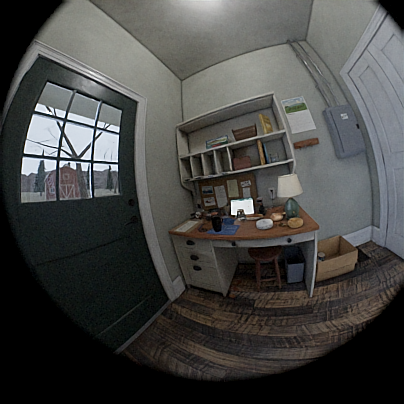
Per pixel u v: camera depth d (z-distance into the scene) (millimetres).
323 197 970
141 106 968
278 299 556
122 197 681
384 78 340
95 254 374
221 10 770
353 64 585
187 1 613
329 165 977
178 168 1391
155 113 1168
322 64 1019
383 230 477
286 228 654
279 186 814
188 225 1047
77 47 318
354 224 770
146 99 1021
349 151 808
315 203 996
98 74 528
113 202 606
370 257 444
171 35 980
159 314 471
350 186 856
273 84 1264
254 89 1348
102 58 542
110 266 418
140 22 685
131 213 711
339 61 750
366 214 721
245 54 1438
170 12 691
